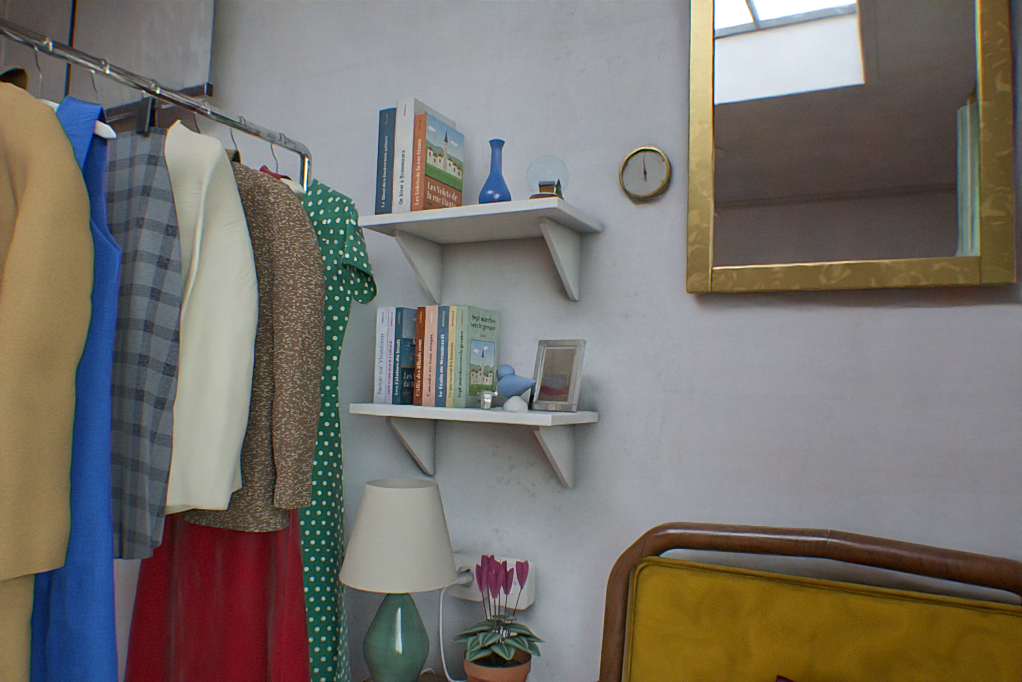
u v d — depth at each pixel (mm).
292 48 1706
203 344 1108
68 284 825
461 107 1466
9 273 787
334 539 1376
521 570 1212
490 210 1184
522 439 1353
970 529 1011
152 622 1415
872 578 1065
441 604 1275
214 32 1844
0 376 775
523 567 1212
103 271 962
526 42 1404
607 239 1299
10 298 783
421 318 1296
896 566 981
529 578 1298
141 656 1407
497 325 1344
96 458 942
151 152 1079
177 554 1360
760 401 1157
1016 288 1003
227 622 1299
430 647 1419
